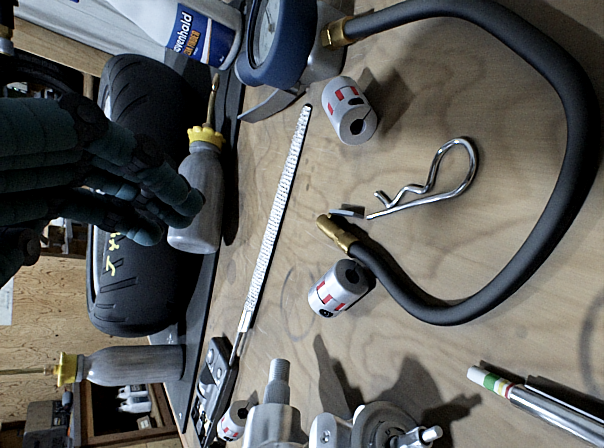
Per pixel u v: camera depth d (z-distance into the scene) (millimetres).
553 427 183
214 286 590
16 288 3721
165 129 564
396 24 269
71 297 3947
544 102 195
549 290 187
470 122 229
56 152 153
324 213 352
